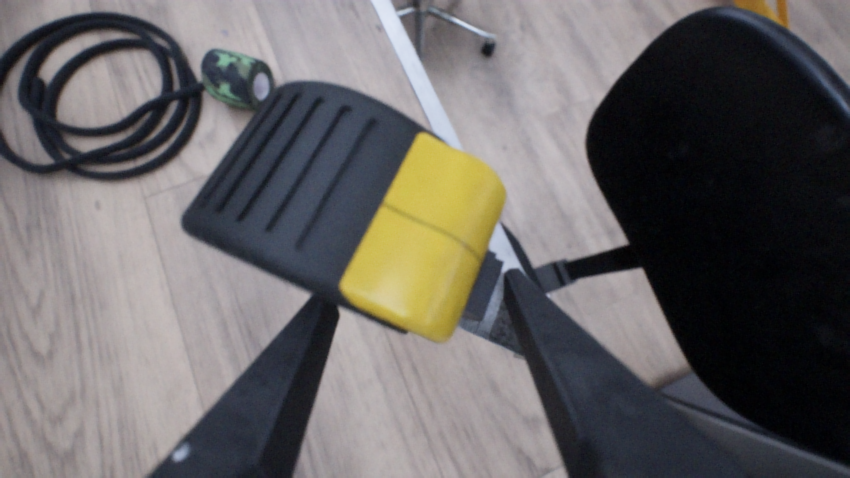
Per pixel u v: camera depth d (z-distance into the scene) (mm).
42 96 343
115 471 277
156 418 287
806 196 255
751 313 320
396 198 64
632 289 1154
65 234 318
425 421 294
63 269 311
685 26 279
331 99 66
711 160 309
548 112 1290
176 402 290
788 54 235
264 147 66
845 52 1399
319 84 68
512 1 1396
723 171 303
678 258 380
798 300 281
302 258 56
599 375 60
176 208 327
